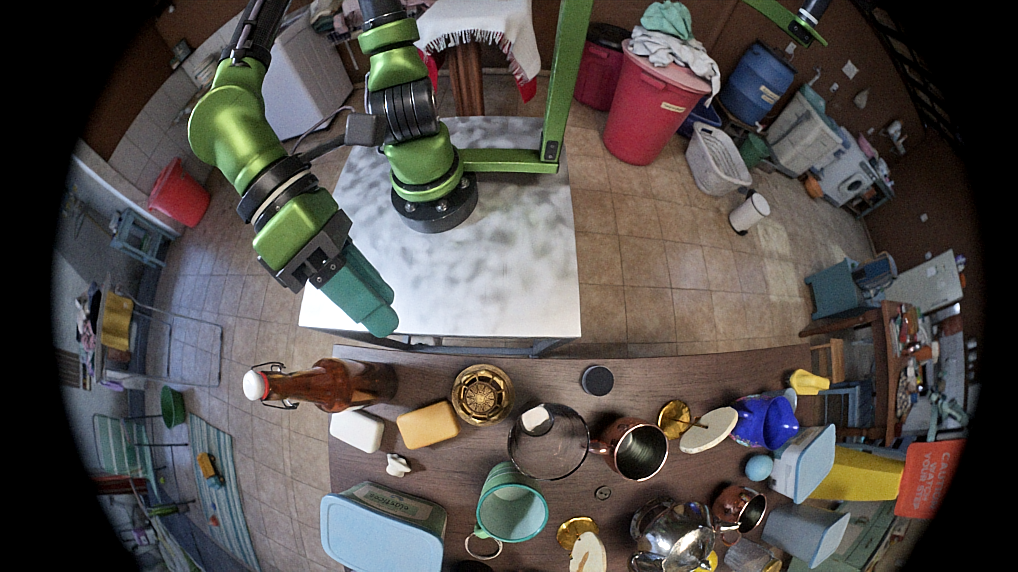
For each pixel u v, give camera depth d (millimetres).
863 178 1135
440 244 469
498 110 1640
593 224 1389
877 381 549
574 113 1670
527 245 476
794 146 1403
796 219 1589
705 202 1505
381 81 233
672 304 1282
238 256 1245
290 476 905
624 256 1344
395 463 330
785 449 331
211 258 1227
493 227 483
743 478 354
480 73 908
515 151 430
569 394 403
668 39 756
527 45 766
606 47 1161
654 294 1292
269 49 86
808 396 403
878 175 1007
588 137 1595
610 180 1490
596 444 381
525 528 265
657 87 919
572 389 405
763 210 1198
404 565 223
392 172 394
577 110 1684
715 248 1403
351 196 495
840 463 326
